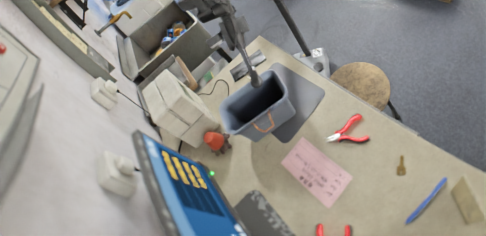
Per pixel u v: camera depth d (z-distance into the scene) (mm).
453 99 1254
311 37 2047
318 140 671
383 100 973
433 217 426
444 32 1600
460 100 1233
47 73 515
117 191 420
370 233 448
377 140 612
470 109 1174
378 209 484
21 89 371
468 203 350
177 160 504
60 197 293
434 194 458
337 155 620
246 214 555
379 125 641
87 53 756
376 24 1892
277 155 676
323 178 584
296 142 689
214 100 924
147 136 479
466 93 1246
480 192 422
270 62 975
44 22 621
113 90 720
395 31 1772
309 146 665
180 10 1648
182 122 716
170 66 1144
